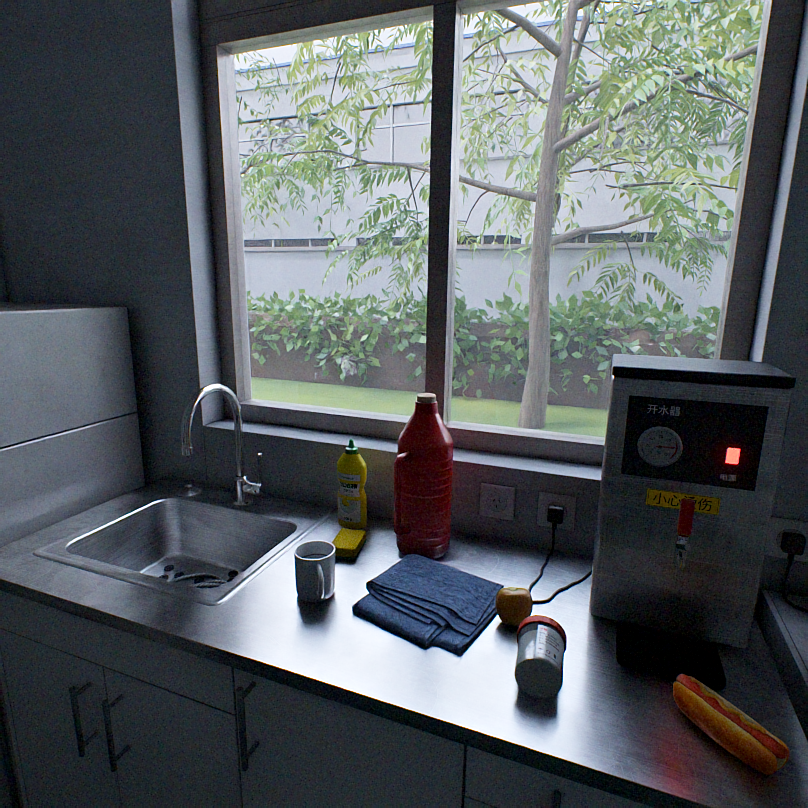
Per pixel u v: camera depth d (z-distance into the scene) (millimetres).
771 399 807
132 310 1590
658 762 698
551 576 1138
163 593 1057
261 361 8025
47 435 1363
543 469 1245
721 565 882
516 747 724
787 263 978
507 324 6560
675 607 924
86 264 1620
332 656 887
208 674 984
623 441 899
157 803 1127
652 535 913
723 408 831
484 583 1063
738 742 692
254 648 903
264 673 873
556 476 1218
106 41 1429
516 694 810
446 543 1216
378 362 7378
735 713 719
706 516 875
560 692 815
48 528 1324
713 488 862
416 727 780
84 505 1468
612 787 683
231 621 974
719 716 721
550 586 1101
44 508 1362
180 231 1467
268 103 16217
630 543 930
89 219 1579
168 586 1077
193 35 1410
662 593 927
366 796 899
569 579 1128
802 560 1060
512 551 1242
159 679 1040
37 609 1144
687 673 832
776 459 821
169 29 1352
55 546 1231
